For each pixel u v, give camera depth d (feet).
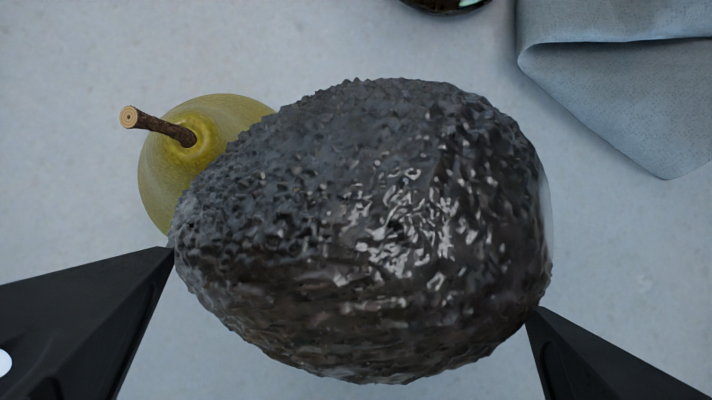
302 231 0.256
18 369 0.209
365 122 0.269
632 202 0.897
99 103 0.825
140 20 0.844
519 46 0.837
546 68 0.847
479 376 0.844
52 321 0.236
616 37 0.827
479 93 0.888
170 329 0.804
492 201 0.252
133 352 0.303
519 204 0.261
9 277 0.789
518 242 0.258
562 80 0.843
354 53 0.873
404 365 0.282
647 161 0.867
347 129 0.272
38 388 0.193
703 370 0.881
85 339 0.227
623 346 0.872
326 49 0.869
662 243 0.895
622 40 0.834
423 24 0.890
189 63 0.845
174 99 0.837
